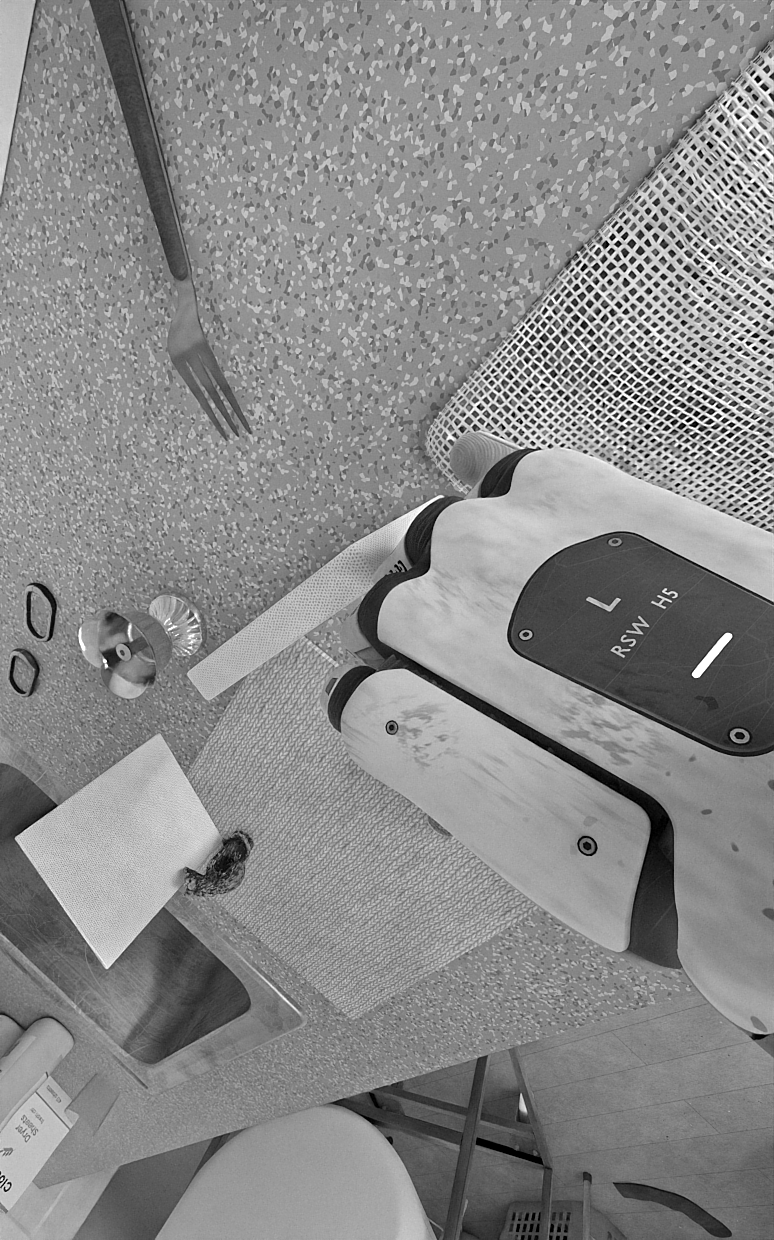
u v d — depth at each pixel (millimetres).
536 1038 387
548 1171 1674
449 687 87
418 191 219
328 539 296
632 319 208
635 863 63
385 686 89
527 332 223
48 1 245
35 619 423
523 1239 2054
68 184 275
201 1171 1221
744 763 62
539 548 92
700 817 62
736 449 211
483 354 232
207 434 300
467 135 206
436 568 100
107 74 247
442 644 89
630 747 69
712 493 220
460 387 241
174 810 401
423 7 196
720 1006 58
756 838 58
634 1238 1928
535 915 343
